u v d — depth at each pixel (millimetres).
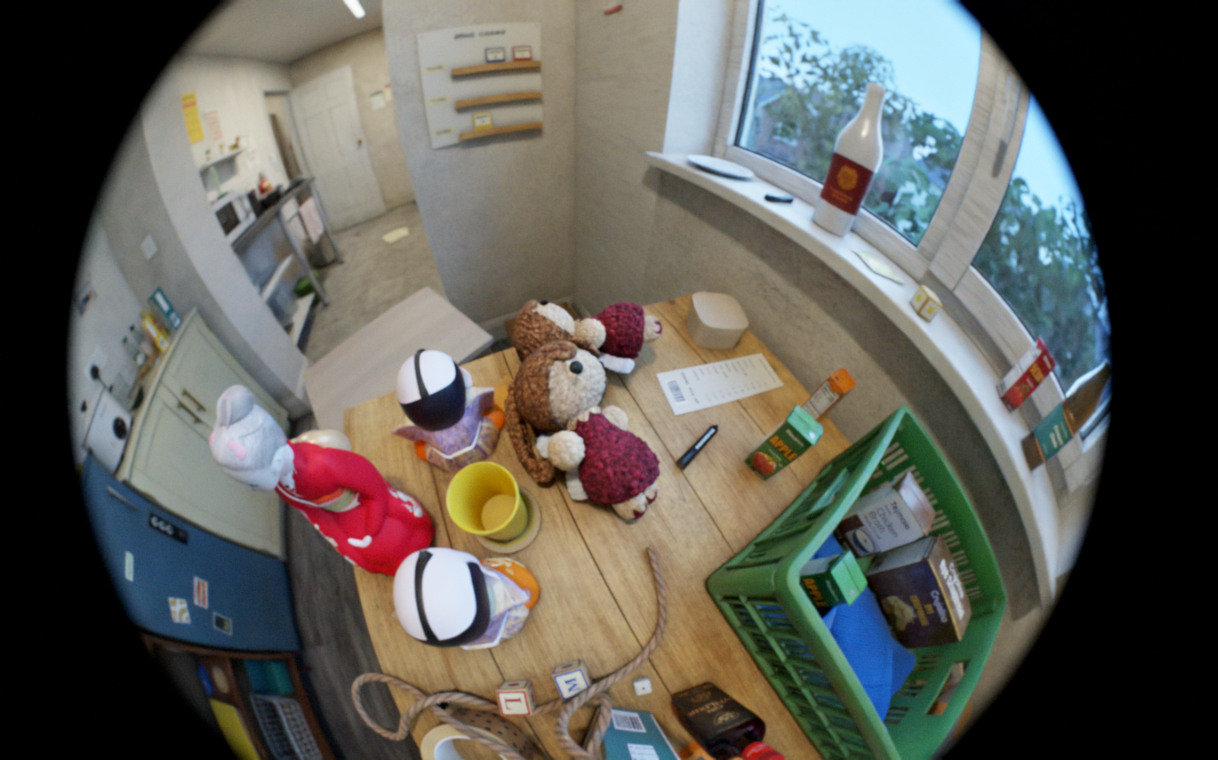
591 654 235
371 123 2134
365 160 2327
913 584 163
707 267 645
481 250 1143
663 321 561
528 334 390
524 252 1246
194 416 433
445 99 640
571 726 175
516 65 625
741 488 359
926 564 152
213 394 576
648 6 357
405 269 2025
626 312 404
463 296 1262
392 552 240
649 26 399
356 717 378
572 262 1403
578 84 754
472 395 342
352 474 203
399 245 2308
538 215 1142
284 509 855
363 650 586
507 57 608
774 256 469
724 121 555
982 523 149
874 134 225
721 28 358
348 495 214
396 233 2492
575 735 167
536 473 336
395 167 2697
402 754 324
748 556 274
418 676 194
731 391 460
